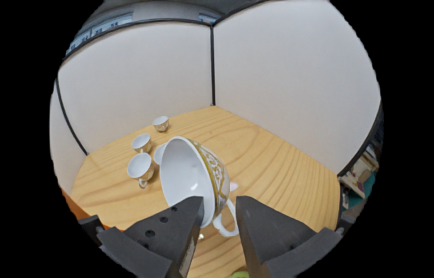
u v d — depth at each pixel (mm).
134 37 185
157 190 181
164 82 457
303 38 107
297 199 126
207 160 61
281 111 331
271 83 323
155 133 428
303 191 137
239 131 433
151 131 445
